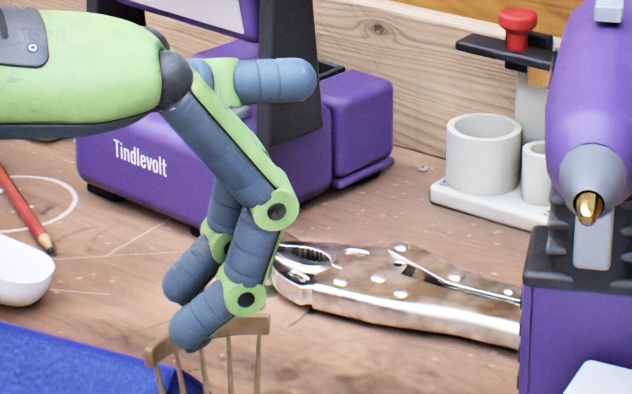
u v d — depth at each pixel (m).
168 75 0.492
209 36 1.091
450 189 0.922
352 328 0.791
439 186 0.926
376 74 1.009
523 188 0.904
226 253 0.553
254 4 0.849
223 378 0.746
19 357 0.645
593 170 0.516
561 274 0.620
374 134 0.947
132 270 0.852
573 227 0.617
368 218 0.912
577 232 0.592
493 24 0.961
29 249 0.822
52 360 0.639
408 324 0.780
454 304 0.777
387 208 0.925
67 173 0.975
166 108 0.498
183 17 0.892
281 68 0.558
